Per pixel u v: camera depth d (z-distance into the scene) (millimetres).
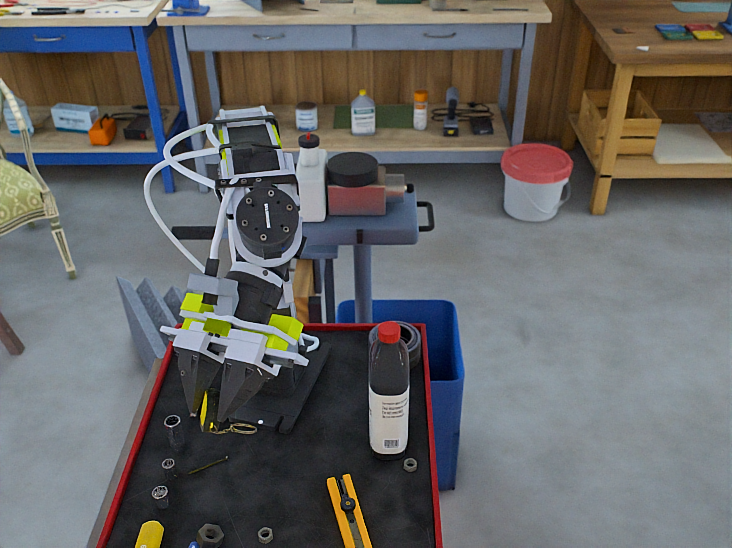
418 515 1010
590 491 2196
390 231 1745
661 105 4020
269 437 1127
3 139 3672
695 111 3925
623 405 2481
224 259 3219
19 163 3628
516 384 2568
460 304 2941
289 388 1176
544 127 4106
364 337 1317
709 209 3521
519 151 3498
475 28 3196
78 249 3296
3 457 2326
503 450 2328
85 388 2575
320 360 1253
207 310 800
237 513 1016
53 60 3914
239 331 750
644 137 3549
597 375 2600
